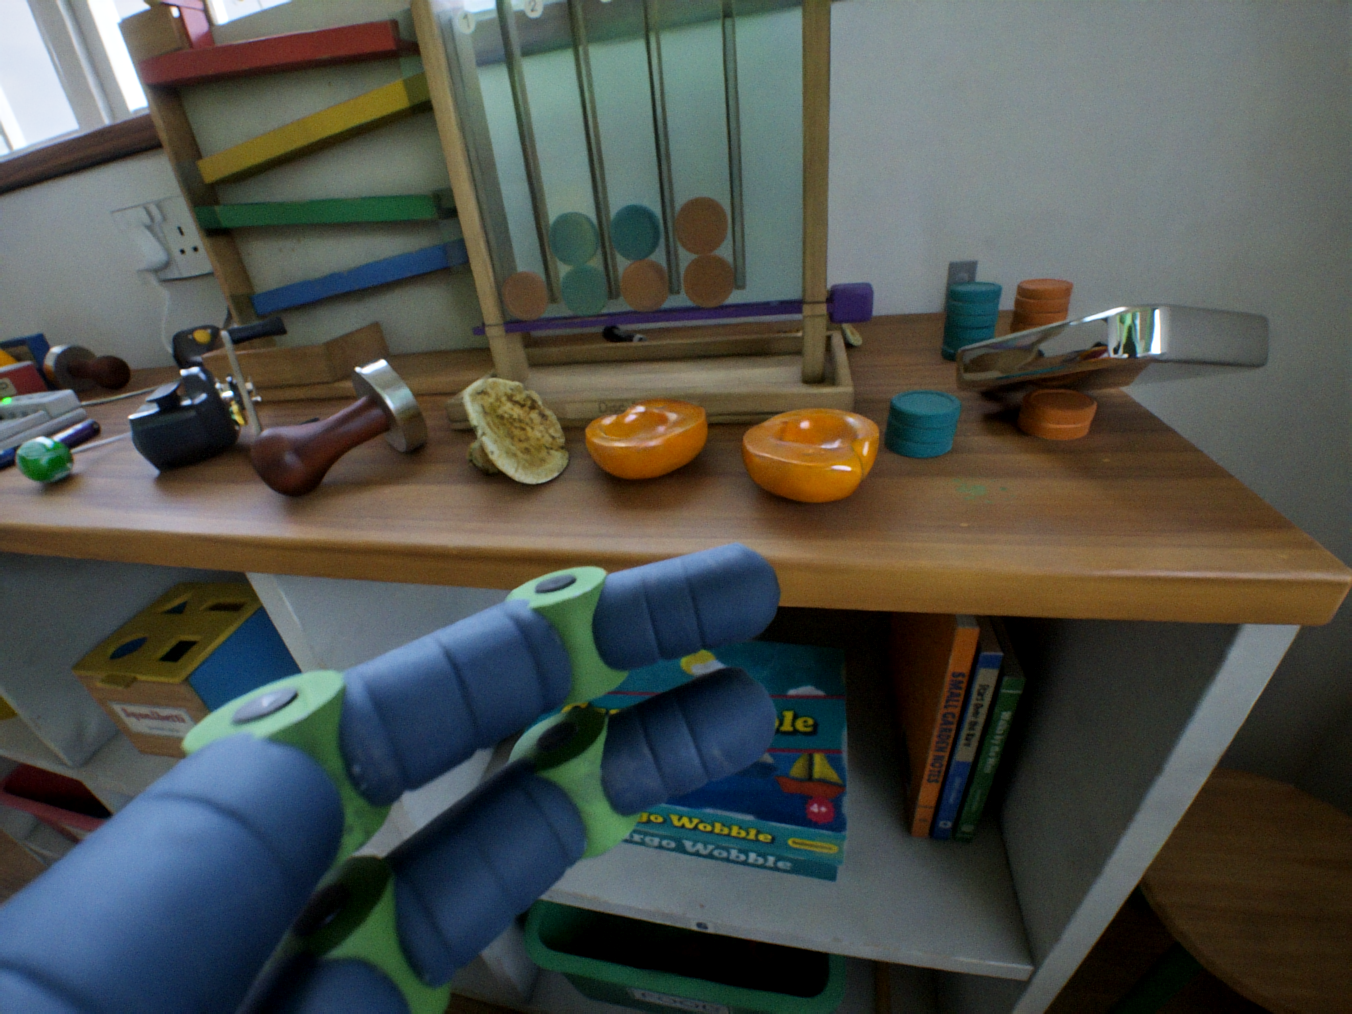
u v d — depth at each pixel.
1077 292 0.503
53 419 0.527
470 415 0.279
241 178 0.500
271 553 0.290
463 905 0.060
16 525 0.342
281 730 0.053
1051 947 0.344
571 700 0.076
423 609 0.462
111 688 0.548
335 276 0.501
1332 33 0.375
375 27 0.393
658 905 0.432
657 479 0.293
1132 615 0.201
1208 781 0.587
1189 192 0.446
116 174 0.649
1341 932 0.447
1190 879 0.509
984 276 0.514
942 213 0.497
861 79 0.461
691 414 0.291
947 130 0.465
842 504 0.253
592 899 0.443
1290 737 0.690
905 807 0.476
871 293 0.340
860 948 0.394
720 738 0.074
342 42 0.403
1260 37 0.388
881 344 0.450
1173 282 0.481
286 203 0.476
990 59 0.435
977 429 0.302
